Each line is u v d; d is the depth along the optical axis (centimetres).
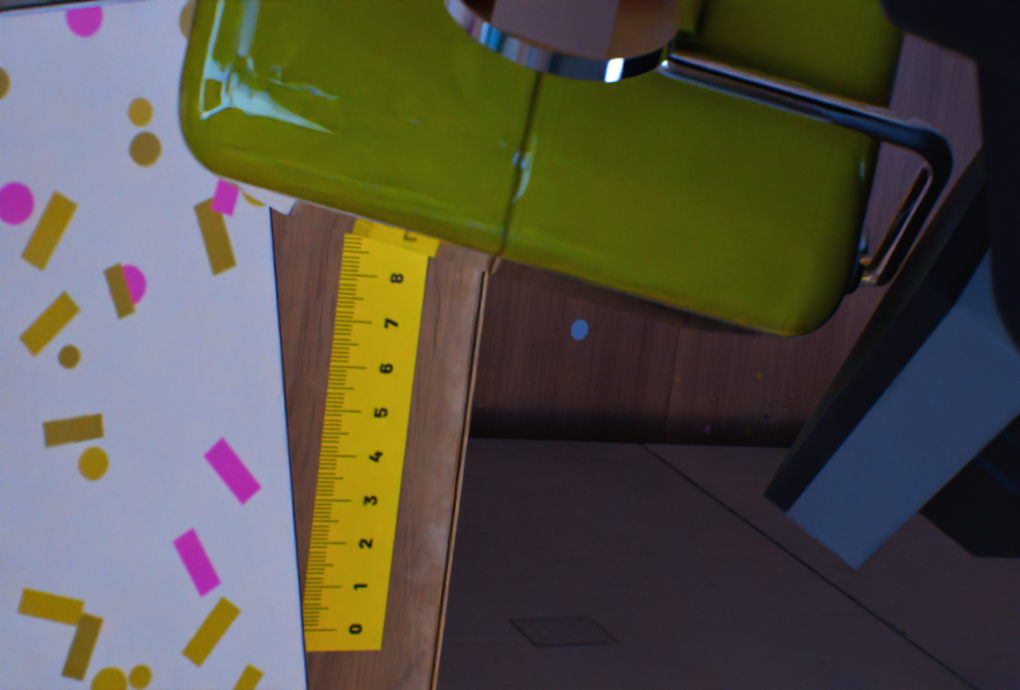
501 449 139.3
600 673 103.4
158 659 44.7
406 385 49.2
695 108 10.8
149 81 41.7
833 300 11.1
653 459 143.0
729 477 141.7
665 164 10.8
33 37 40.6
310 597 49.4
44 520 43.0
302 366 48.0
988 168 7.4
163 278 42.8
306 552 49.1
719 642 110.4
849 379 9.9
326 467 48.8
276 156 10.9
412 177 10.9
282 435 44.7
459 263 15.2
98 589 43.8
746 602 117.3
